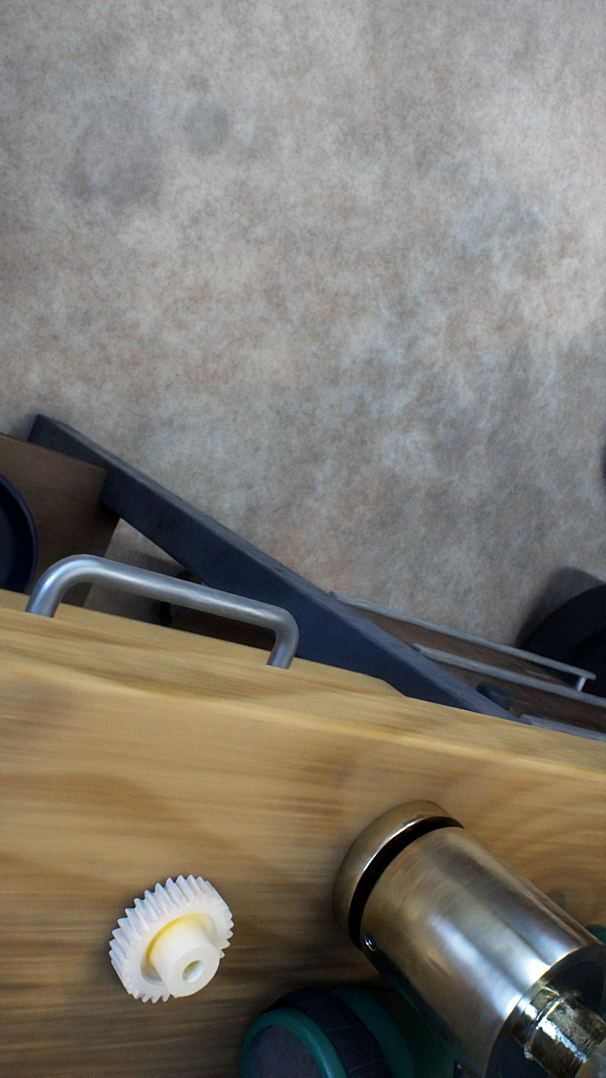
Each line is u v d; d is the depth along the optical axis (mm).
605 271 1505
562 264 1443
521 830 324
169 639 400
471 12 1195
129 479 827
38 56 922
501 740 321
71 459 837
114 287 1045
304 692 268
